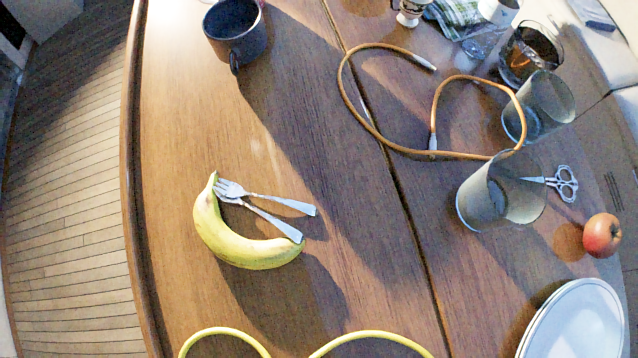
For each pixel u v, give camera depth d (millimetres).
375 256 339
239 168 372
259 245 318
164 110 401
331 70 419
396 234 347
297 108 399
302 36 441
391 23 454
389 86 412
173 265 332
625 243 838
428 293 324
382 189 364
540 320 284
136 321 913
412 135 388
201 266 333
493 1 324
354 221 352
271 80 414
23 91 1262
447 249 341
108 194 1072
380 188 364
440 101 407
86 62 1310
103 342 868
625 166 811
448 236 346
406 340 300
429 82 417
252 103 402
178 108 401
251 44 373
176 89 412
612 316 280
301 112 397
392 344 305
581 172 378
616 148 845
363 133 387
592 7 868
